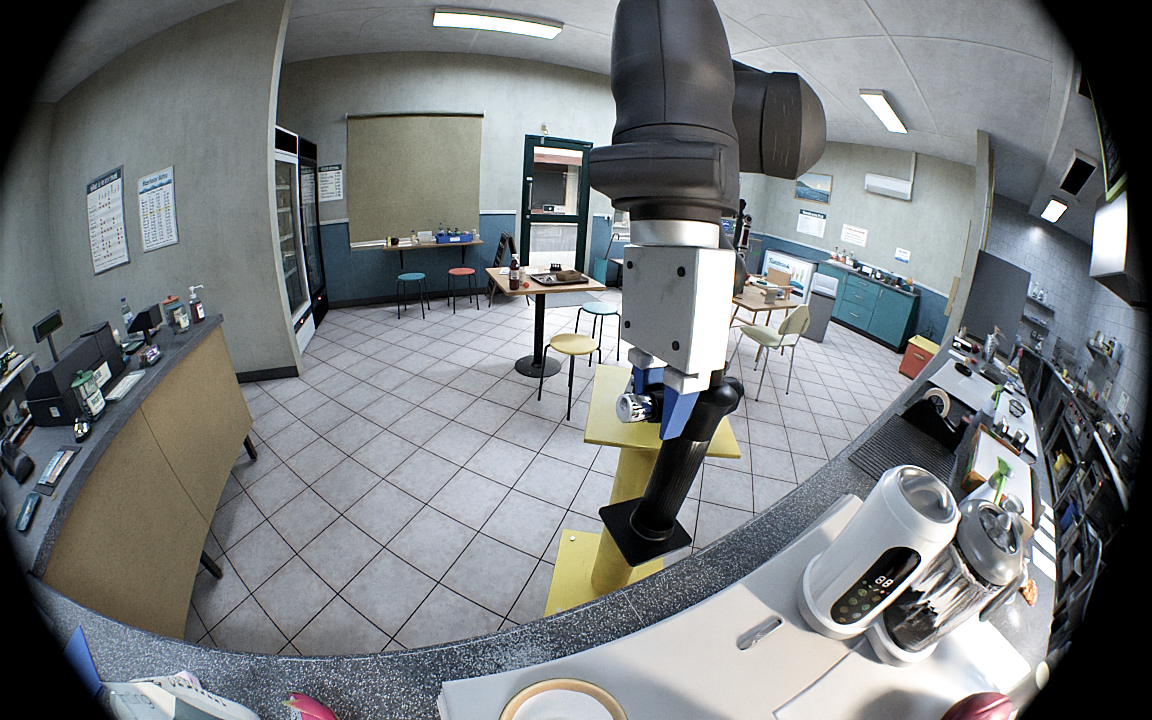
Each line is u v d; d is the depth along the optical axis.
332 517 1.280
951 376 1.001
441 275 4.203
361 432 1.864
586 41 2.836
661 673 0.275
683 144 0.133
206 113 1.219
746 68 0.293
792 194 5.407
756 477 1.715
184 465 0.765
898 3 0.715
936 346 2.816
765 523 0.485
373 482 1.531
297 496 1.330
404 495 1.493
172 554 0.523
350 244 3.544
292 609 0.816
